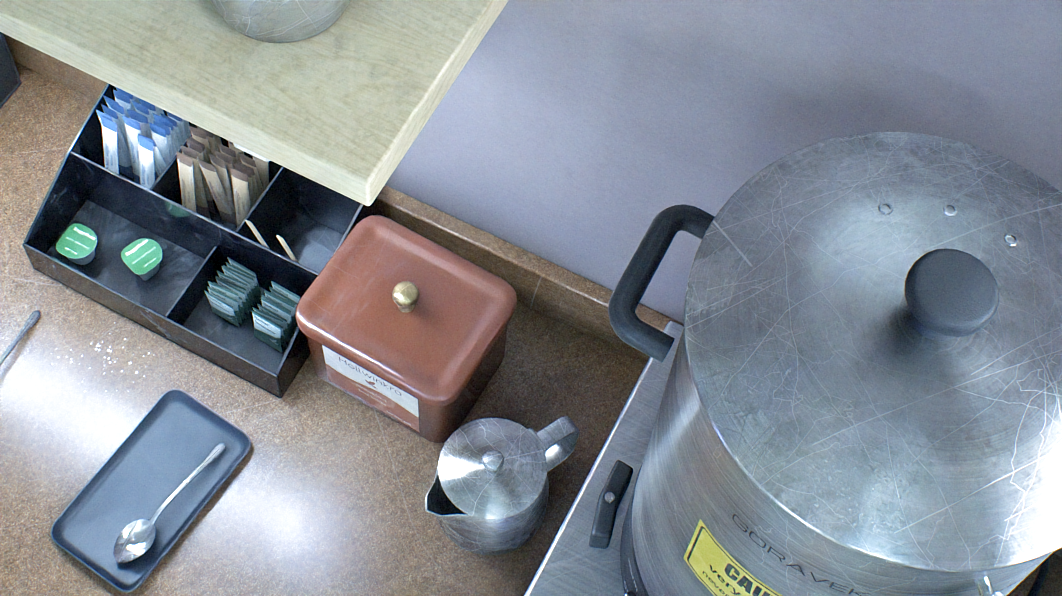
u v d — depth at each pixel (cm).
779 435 74.0
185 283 134.7
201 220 129.4
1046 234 80.1
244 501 124.1
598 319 129.5
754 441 74.1
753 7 91.9
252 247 128.5
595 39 102.2
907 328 76.0
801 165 83.1
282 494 124.5
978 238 79.3
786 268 78.4
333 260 124.2
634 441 117.0
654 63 101.1
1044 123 86.9
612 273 125.9
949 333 72.8
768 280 78.2
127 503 123.4
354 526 123.2
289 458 126.3
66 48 92.7
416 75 91.1
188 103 90.2
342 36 92.7
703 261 79.9
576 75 106.6
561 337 133.0
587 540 112.6
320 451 126.7
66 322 132.8
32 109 145.2
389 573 121.1
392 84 90.7
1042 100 85.6
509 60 109.2
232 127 89.8
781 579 80.2
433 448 127.1
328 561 121.5
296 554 121.8
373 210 131.1
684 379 81.1
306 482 125.2
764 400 74.9
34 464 125.4
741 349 76.4
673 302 124.7
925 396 74.1
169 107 91.9
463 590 120.4
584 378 130.9
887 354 75.3
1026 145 89.2
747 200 81.9
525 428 118.8
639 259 86.0
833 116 96.1
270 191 131.4
